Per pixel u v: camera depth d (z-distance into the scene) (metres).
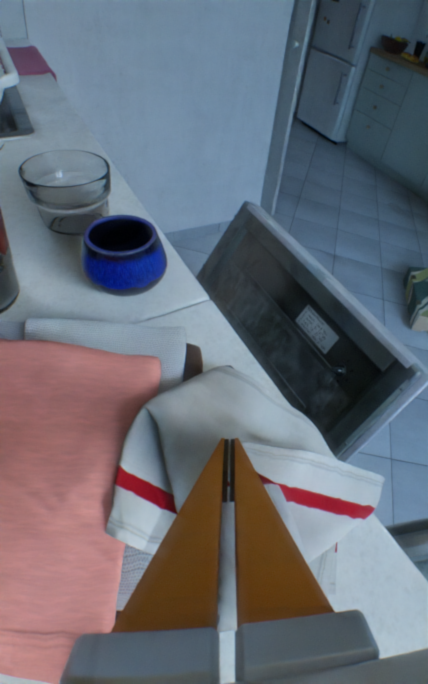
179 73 1.262
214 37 1.244
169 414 0.221
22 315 0.293
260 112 1.595
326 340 0.684
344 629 0.061
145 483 0.204
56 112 0.584
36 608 0.153
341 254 2.096
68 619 0.157
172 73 1.247
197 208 1.755
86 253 0.297
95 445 0.208
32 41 0.917
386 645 0.199
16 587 0.154
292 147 3.094
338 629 0.061
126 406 0.229
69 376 0.232
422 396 1.504
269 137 1.725
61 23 0.933
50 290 0.320
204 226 1.853
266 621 0.065
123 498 0.190
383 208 2.675
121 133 1.284
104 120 1.214
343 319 0.652
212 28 1.216
